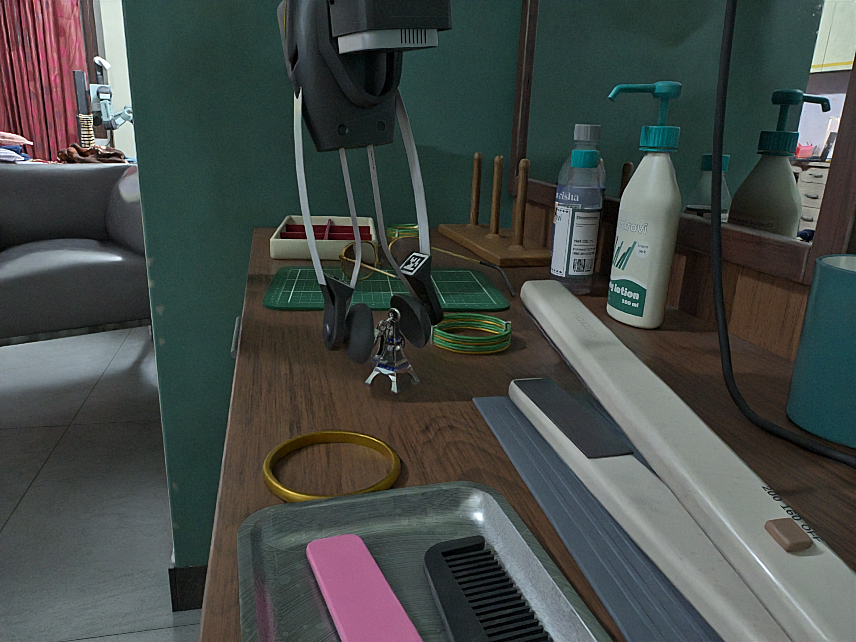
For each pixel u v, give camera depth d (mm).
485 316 541
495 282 721
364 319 392
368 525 270
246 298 618
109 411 2013
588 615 211
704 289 599
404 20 305
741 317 553
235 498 293
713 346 531
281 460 327
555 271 675
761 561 196
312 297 617
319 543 251
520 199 820
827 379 364
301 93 365
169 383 1078
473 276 731
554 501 295
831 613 179
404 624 212
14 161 3988
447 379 440
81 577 1292
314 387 418
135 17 906
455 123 1053
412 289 417
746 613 209
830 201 445
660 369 475
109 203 2213
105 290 1880
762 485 226
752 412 387
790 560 195
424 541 265
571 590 223
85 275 1864
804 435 378
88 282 1860
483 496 281
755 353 518
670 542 244
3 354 2445
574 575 251
